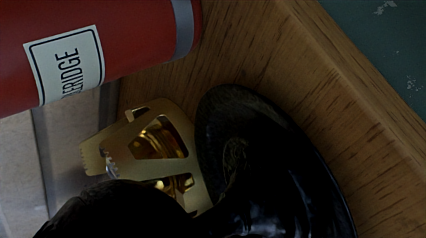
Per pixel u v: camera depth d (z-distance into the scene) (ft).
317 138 0.767
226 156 0.989
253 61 0.839
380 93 0.670
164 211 0.713
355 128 0.685
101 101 1.662
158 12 0.855
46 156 1.772
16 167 1.681
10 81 0.750
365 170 0.701
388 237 0.716
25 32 0.743
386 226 0.711
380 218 0.715
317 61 0.699
